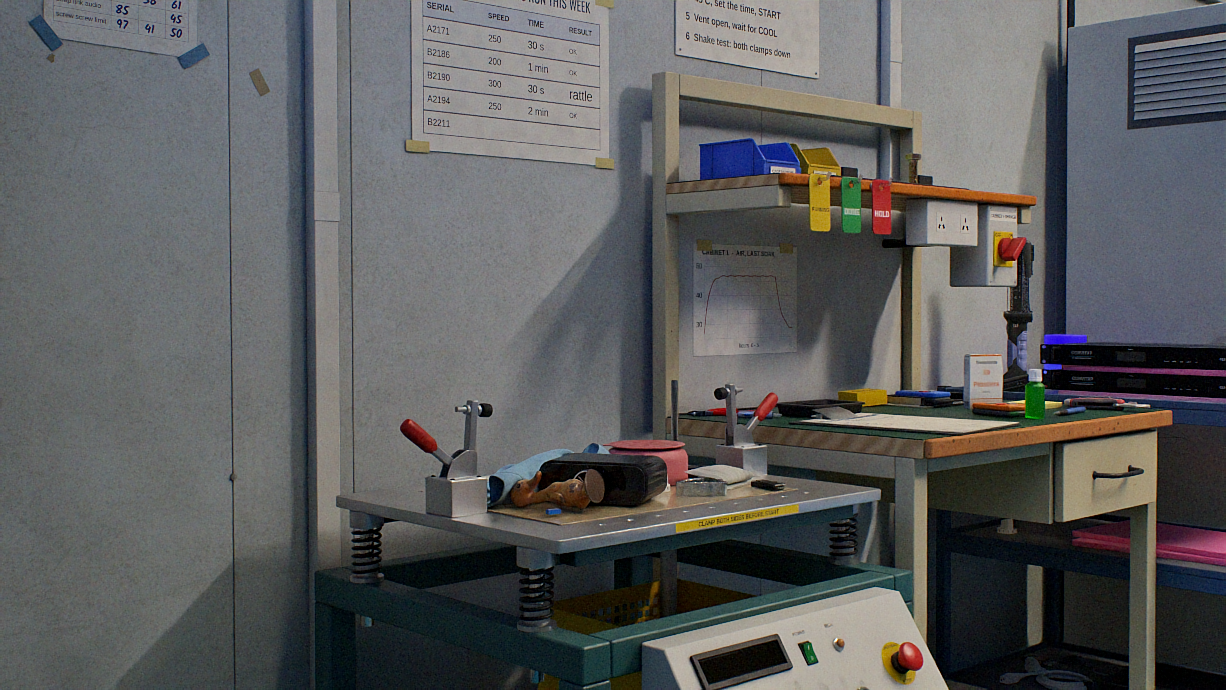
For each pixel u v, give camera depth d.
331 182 2.007
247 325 1.951
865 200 2.585
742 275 2.595
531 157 2.297
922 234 2.521
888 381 2.920
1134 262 3.259
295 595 2.012
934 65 3.094
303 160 2.006
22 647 1.746
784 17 2.730
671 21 2.520
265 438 1.973
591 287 2.398
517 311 2.286
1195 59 3.132
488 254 2.242
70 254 1.777
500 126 2.251
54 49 1.757
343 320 2.058
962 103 3.174
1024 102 3.358
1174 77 3.171
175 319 1.877
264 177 1.964
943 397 2.653
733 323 2.580
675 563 2.040
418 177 2.145
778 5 2.717
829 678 1.696
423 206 2.153
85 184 1.789
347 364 2.064
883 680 1.752
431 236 2.164
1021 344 3.008
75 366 1.785
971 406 2.568
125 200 1.826
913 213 2.535
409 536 2.147
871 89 2.936
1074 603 3.393
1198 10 3.132
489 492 1.933
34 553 1.754
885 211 2.363
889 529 3.012
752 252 2.613
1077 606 3.387
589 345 2.397
